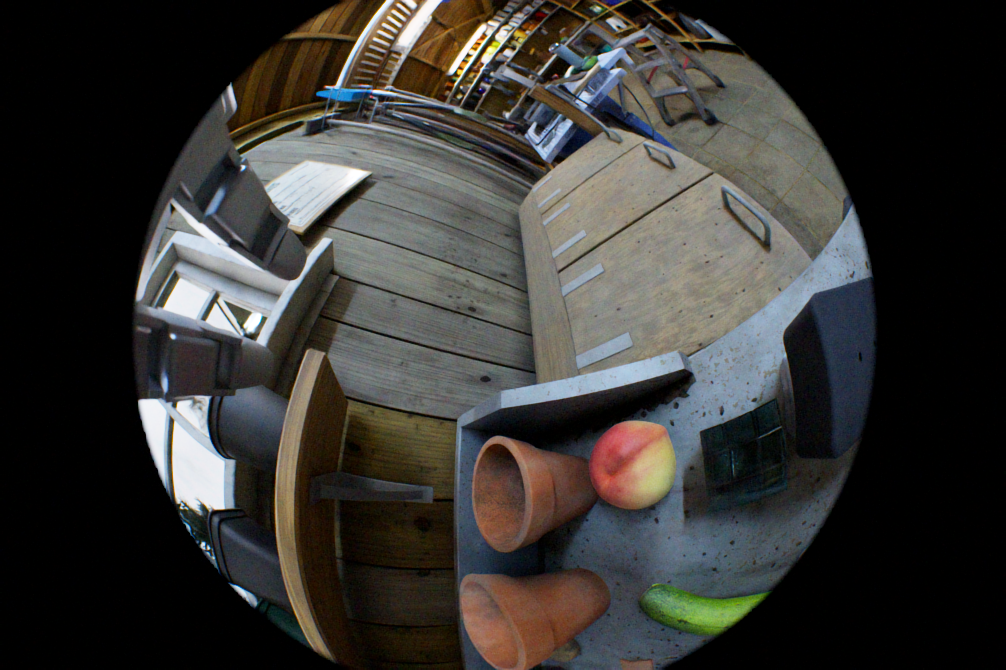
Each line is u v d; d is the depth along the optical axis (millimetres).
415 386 337
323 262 299
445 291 467
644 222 318
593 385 185
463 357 409
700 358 161
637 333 274
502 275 589
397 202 543
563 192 558
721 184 200
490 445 232
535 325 491
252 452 77
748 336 119
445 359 389
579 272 402
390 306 384
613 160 439
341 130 659
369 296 370
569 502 174
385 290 398
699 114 647
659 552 111
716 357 146
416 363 358
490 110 2962
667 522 125
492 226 707
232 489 70
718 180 204
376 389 302
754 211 131
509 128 2211
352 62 445
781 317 88
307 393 118
